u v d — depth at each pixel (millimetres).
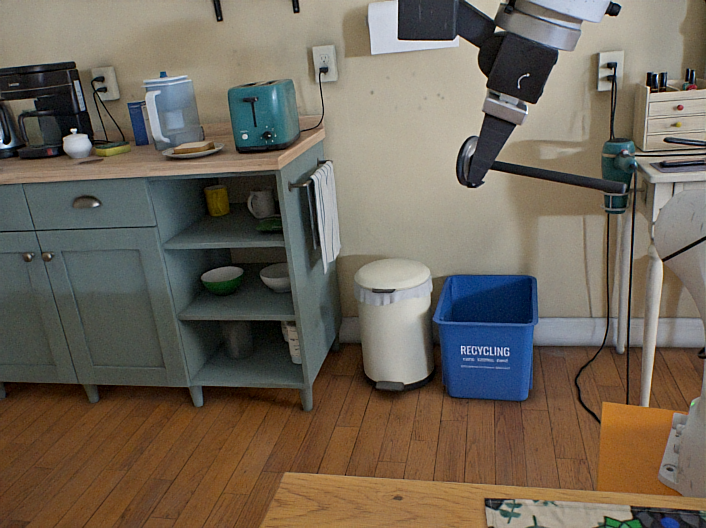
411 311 2042
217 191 2162
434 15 484
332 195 2082
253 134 1806
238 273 2199
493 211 2211
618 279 2208
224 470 1826
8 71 2039
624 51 1945
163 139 1975
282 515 593
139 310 2029
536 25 468
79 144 2045
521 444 1809
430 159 2190
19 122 2073
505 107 489
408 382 2126
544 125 2072
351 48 2109
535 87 485
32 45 2339
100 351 2124
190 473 1828
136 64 2283
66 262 2019
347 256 2388
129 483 1812
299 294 1921
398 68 2101
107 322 2074
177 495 1743
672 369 2104
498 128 504
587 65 1980
